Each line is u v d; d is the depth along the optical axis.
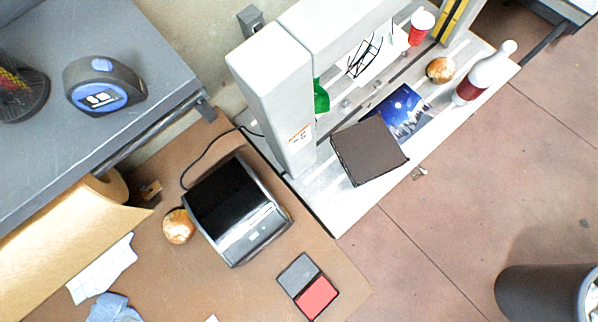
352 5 0.473
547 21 2.016
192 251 0.842
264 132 0.709
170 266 0.834
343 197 0.956
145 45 0.393
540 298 1.184
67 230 0.588
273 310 0.778
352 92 1.072
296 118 0.594
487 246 1.607
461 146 1.791
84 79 0.302
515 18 2.043
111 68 0.315
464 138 1.806
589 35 1.957
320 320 0.762
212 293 0.803
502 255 1.587
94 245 0.693
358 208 0.941
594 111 1.794
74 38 0.407
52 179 0.342
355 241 1.669
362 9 0.469
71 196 0.563
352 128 0.965
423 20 1.052
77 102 0.321
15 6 0.418
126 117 0.360
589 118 1.783
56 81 0.386
